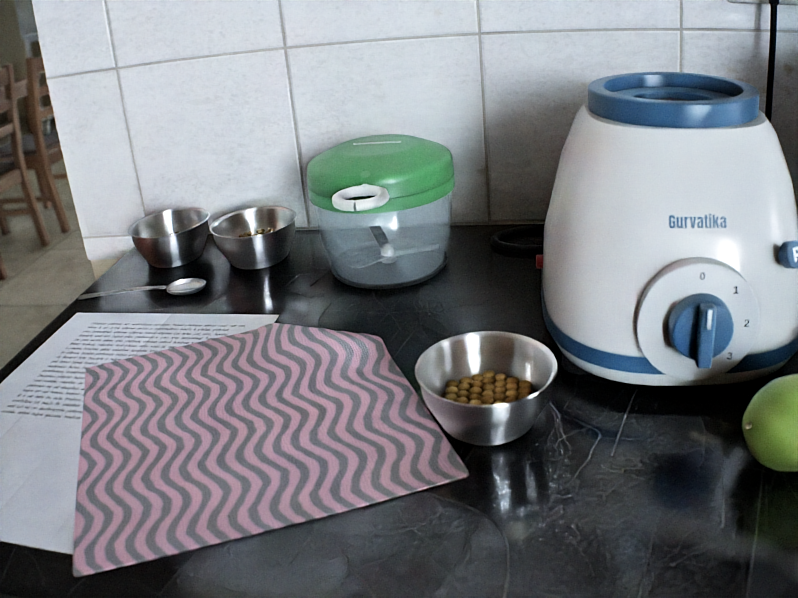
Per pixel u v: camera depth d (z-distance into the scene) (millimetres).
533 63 729
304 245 798
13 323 2739
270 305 674
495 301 642
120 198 865
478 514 410
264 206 797
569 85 733
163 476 459
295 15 743
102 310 697
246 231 798
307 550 396
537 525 397
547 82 735
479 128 767
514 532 394
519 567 371
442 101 761
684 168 456
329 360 561
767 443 388
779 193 455
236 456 474
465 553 384
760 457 398
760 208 450
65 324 675
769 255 451
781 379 400
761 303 450
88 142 839
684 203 455
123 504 436
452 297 657
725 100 462
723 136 455
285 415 512
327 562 387
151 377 572
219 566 388
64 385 573
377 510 421
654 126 470
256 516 421
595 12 697
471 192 799
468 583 365
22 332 2660
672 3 680
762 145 456
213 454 477
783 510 380
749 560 352
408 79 756
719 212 451
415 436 478
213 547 402
